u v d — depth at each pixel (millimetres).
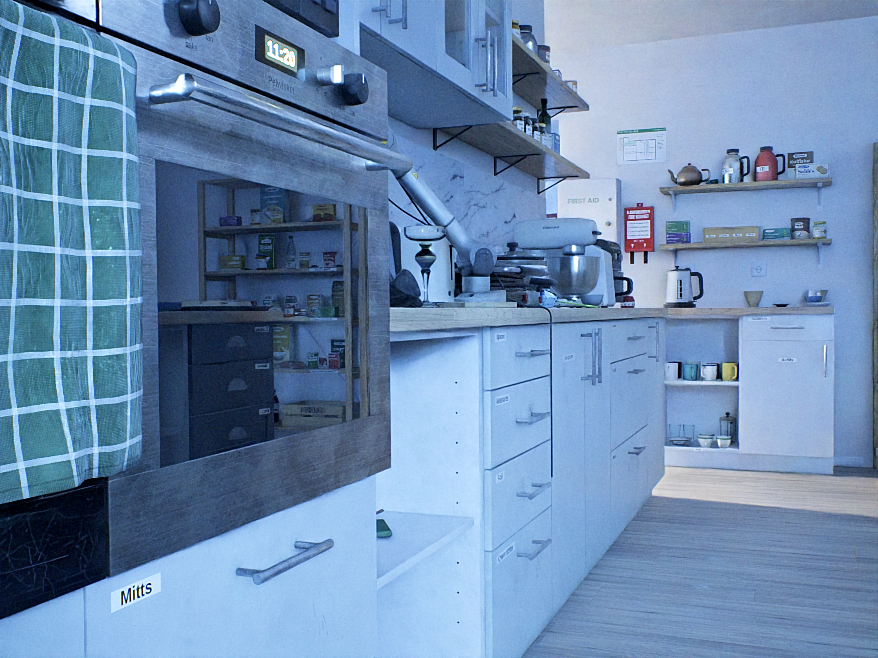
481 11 2655
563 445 2532
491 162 3796
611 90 5609
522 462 2161
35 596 729
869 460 5133
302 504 1170
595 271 3467
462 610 1955
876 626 2573
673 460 5219
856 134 5116
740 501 4258
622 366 3363
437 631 1977
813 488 4549
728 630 2552
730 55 5351
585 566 2791
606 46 5606
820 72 5176
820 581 3001
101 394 700
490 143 3511
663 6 4875
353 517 1303
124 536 825
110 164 706
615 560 3275
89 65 694
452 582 1962
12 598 708
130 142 730
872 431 5124
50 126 655
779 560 3256
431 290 2237
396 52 2150
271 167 1053
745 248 5346
